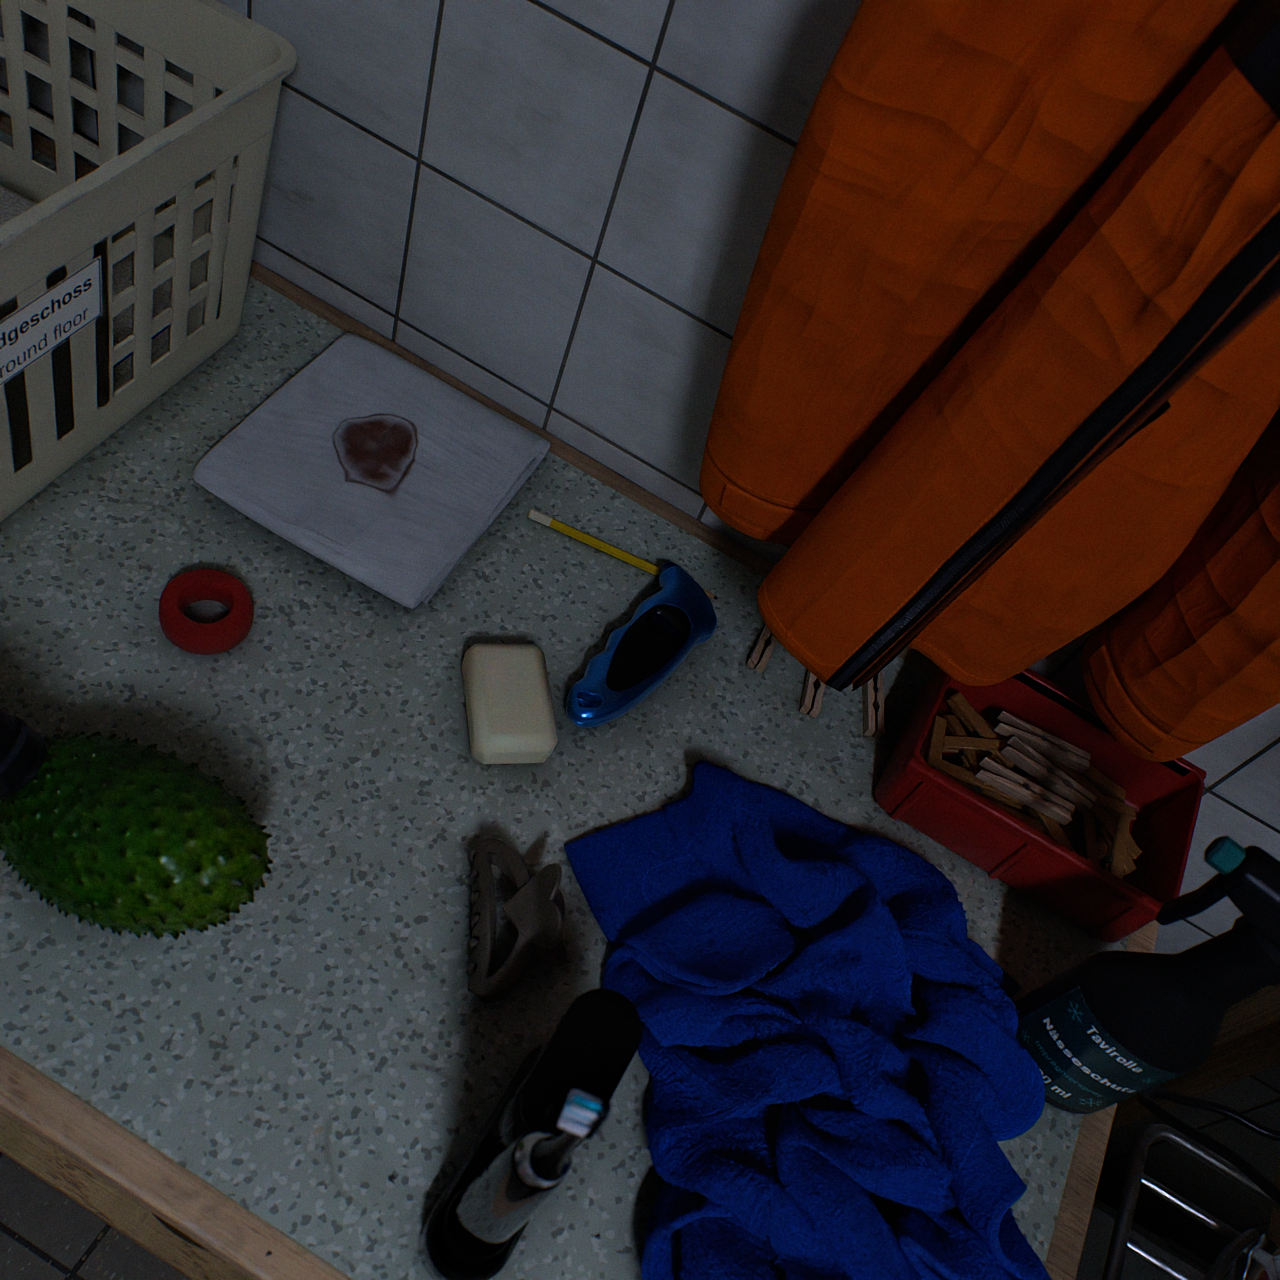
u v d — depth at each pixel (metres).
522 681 0.811
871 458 0.694
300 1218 0.627
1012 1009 0.754
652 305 0.870
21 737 0.623
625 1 0.727
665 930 0.736
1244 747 0.890
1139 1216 1.434
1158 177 0.521
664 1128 0.667
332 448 0.896
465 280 0.936
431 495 0.897
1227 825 0.950
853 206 0.614
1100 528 0.672
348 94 0.869
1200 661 0.720
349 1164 0.648
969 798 0.806
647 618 0.873
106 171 0.682
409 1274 0.626
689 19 0.717
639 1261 0.658
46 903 0.683
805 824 0.837
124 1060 0.648
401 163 0.888
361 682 0.816
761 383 0.725
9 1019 0.645
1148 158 0.525
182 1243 1.221
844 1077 0.693
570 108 0.793
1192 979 0.651
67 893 0.617
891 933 0.725
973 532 0.642
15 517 0.819
